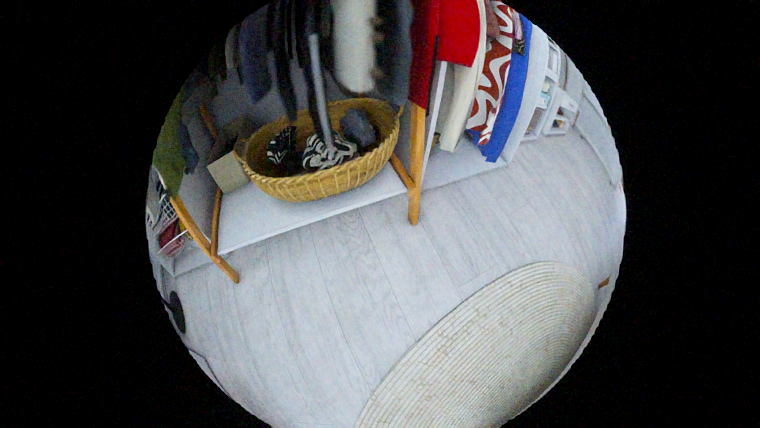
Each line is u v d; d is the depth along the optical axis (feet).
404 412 1.208
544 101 2.789
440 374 1.484
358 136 1.918
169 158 0.330
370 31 0.399
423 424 1.066
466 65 1.033
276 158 1.659
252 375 1.248
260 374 1.297
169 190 0.370
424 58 0.890
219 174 1.689
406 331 1.786
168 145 0.294
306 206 1.877
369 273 2.117
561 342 1.369
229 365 1.202
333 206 1.885
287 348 1.581
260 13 0.207
